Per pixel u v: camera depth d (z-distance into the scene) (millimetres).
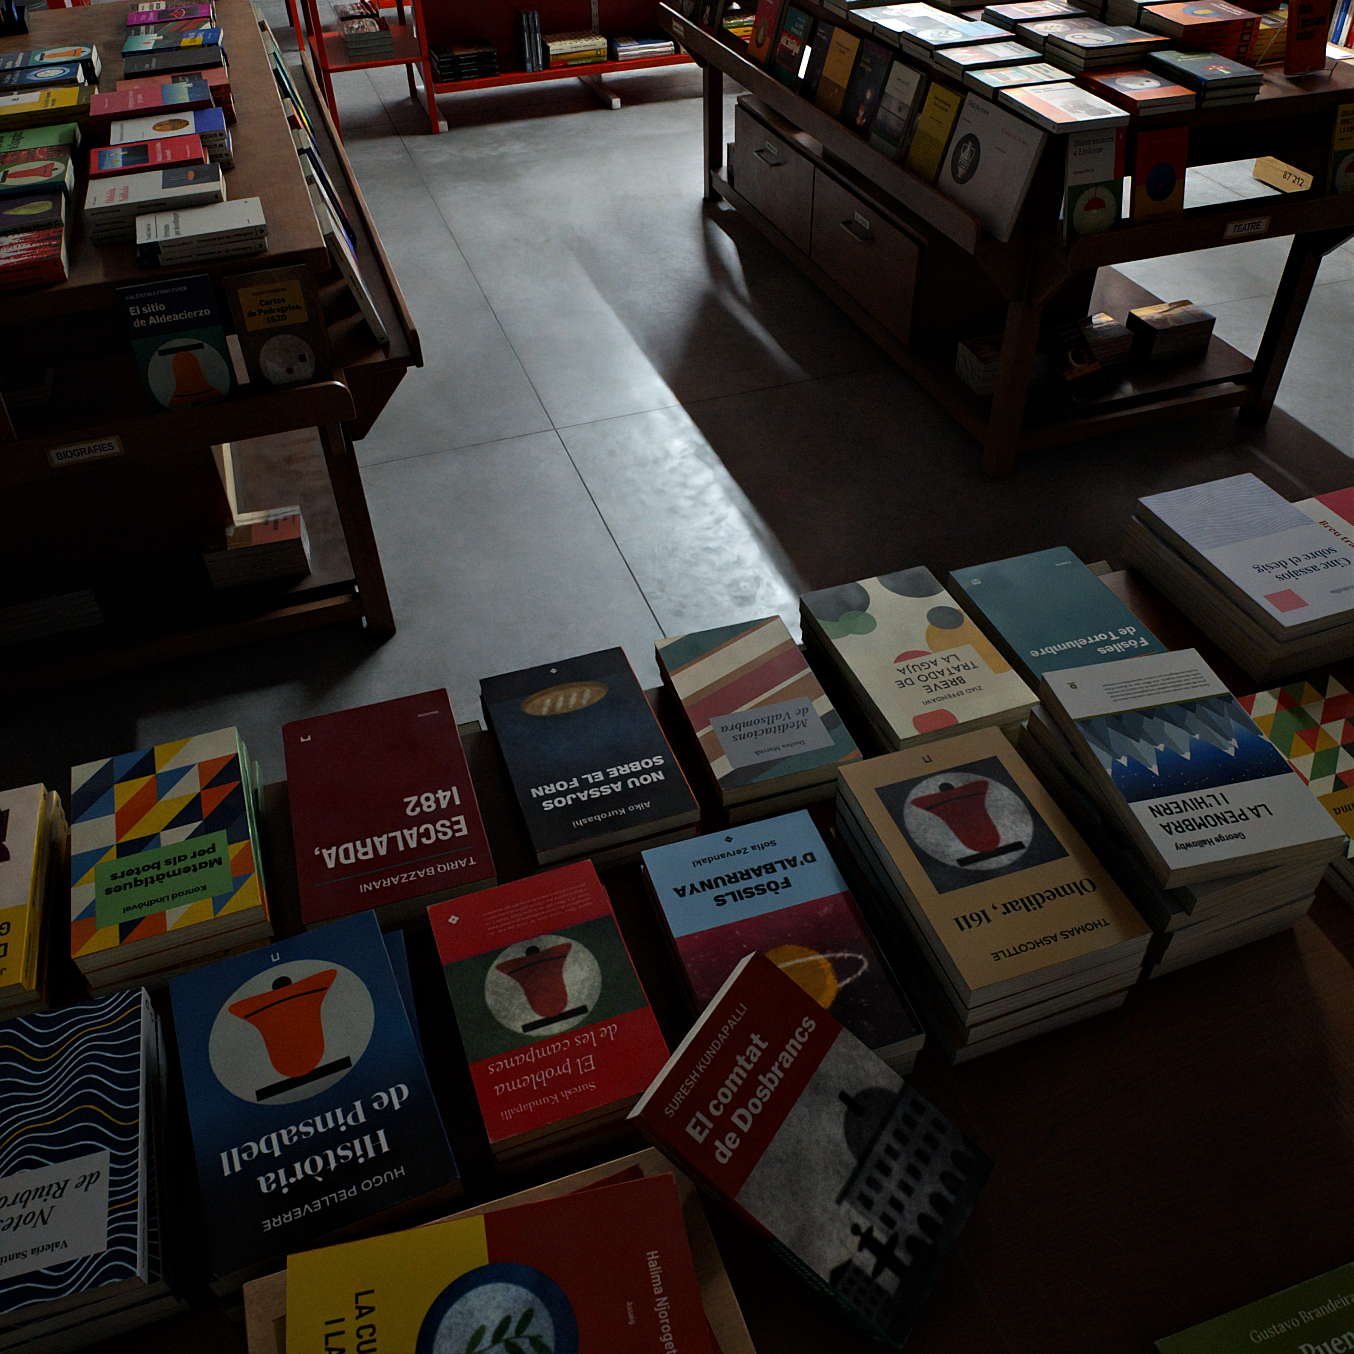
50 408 2502
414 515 2951
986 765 949
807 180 3633
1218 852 827
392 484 3059
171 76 2542
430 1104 761
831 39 3144
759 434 3203
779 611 2637
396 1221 725
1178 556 1215
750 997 757
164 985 915
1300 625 1105
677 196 4529
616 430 3234
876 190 3340
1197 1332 671
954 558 2770
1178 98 2444
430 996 907
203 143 2269
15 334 1961
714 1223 774
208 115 2326
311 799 988
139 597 2523
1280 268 3949
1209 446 3115
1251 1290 732
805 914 881
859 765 952
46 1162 741
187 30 2969
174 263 1967
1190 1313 723
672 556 2799
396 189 4662
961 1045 842
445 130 5177
